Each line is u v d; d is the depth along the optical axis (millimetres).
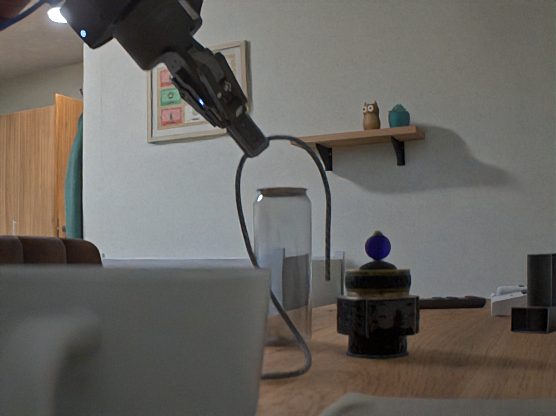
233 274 161
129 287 152
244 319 165
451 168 2345
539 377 447
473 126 2299
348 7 2621
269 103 2822
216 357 159
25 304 159
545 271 701
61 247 1213
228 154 2929
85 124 3433
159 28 587
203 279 156
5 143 5957
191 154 3044
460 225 2313
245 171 2875
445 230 2347
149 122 3172
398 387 462
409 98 2456
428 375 499
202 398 157
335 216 2618
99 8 601
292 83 2761
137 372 152
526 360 525
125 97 3289
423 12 2429
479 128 2285
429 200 2391
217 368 159
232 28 2948
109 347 152
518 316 730
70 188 3425
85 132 3430
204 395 158
